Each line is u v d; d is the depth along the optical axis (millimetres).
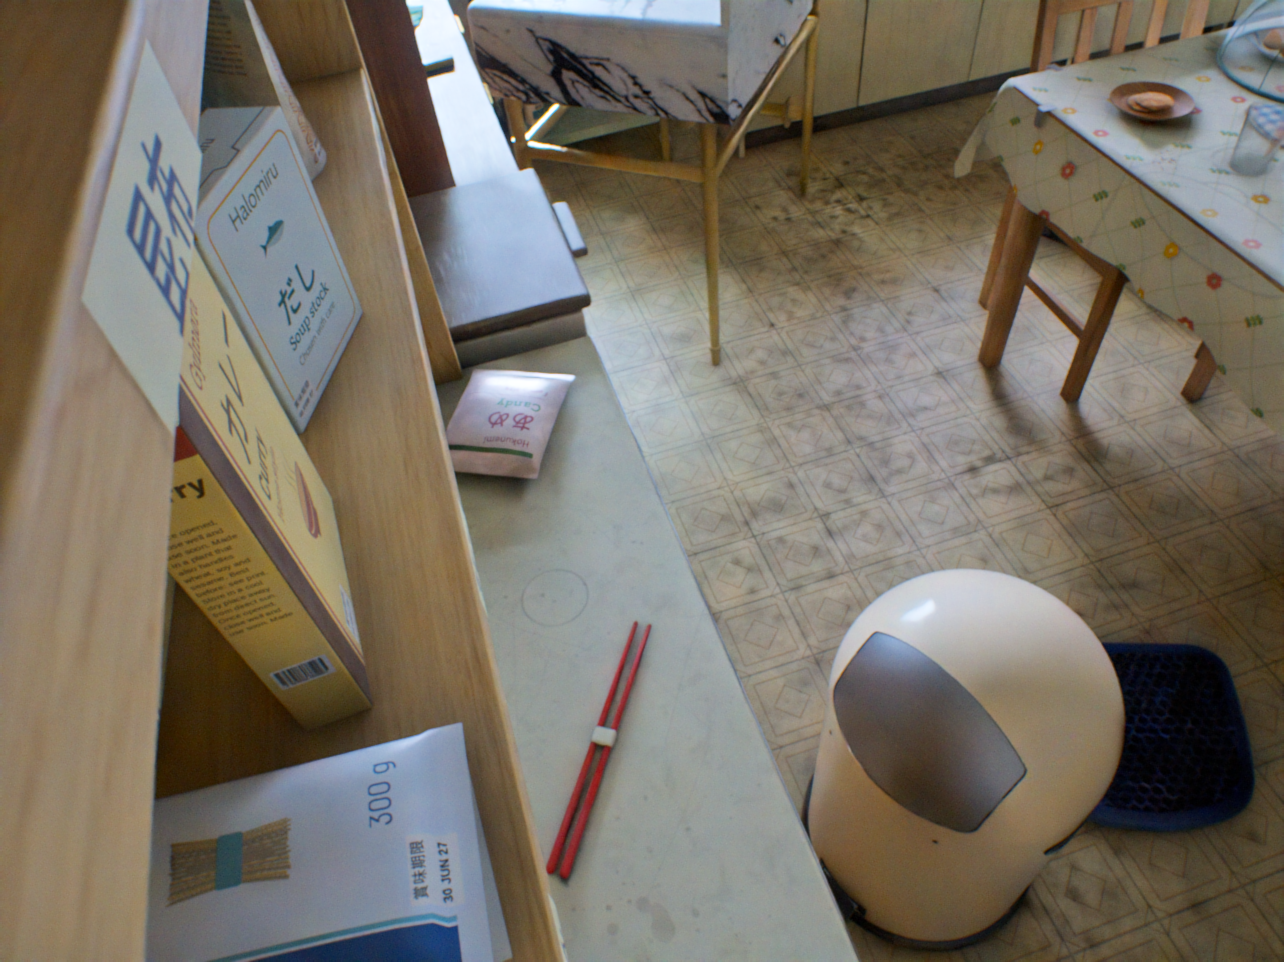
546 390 968
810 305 2380
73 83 101
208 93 601
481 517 895
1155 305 1428
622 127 2857
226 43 562
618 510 886
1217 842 1413
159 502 78
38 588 56
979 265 2431
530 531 878
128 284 85
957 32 2781
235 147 405
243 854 278
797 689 1656
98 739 57
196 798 295
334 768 300
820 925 622
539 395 959
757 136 2909
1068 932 1348
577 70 1762
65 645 57
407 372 488
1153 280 1427
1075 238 1583
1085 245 1569
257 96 583
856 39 2699
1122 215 1491
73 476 64
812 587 1800
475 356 1079
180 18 139
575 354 1045
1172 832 1429
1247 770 1454
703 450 2071
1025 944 1343
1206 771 1470
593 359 1037
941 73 2871
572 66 1760
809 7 2049
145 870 58
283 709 358
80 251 78
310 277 464
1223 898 1358
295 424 457
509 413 938
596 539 864
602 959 620
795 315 2358
